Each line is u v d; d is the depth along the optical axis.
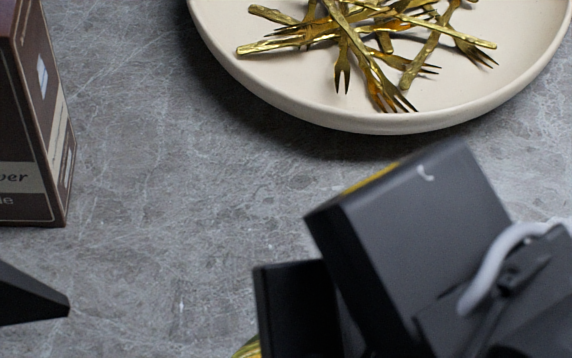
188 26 0.862
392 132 0.758
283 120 0.811
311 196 0.773
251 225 0.759
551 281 0.380
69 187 0.767
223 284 0.733
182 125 0.807
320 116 0.750
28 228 0.756
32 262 0.741
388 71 0.823
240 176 0.782
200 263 0.742
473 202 0.393
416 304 0.380
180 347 0.706
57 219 0.747
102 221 0.760
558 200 0.773
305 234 0.755
